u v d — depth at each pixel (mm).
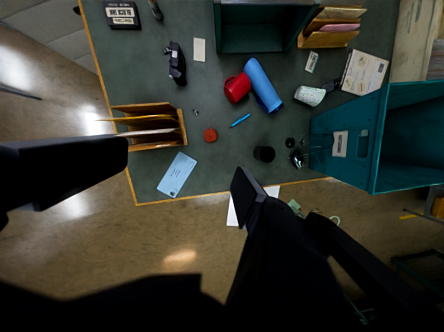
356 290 2060
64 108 1113
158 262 1523
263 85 462
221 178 584
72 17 634
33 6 555
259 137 568
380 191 350
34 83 1054
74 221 1311
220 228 1534
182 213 1437
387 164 557
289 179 628
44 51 1023
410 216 1880
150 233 1438
